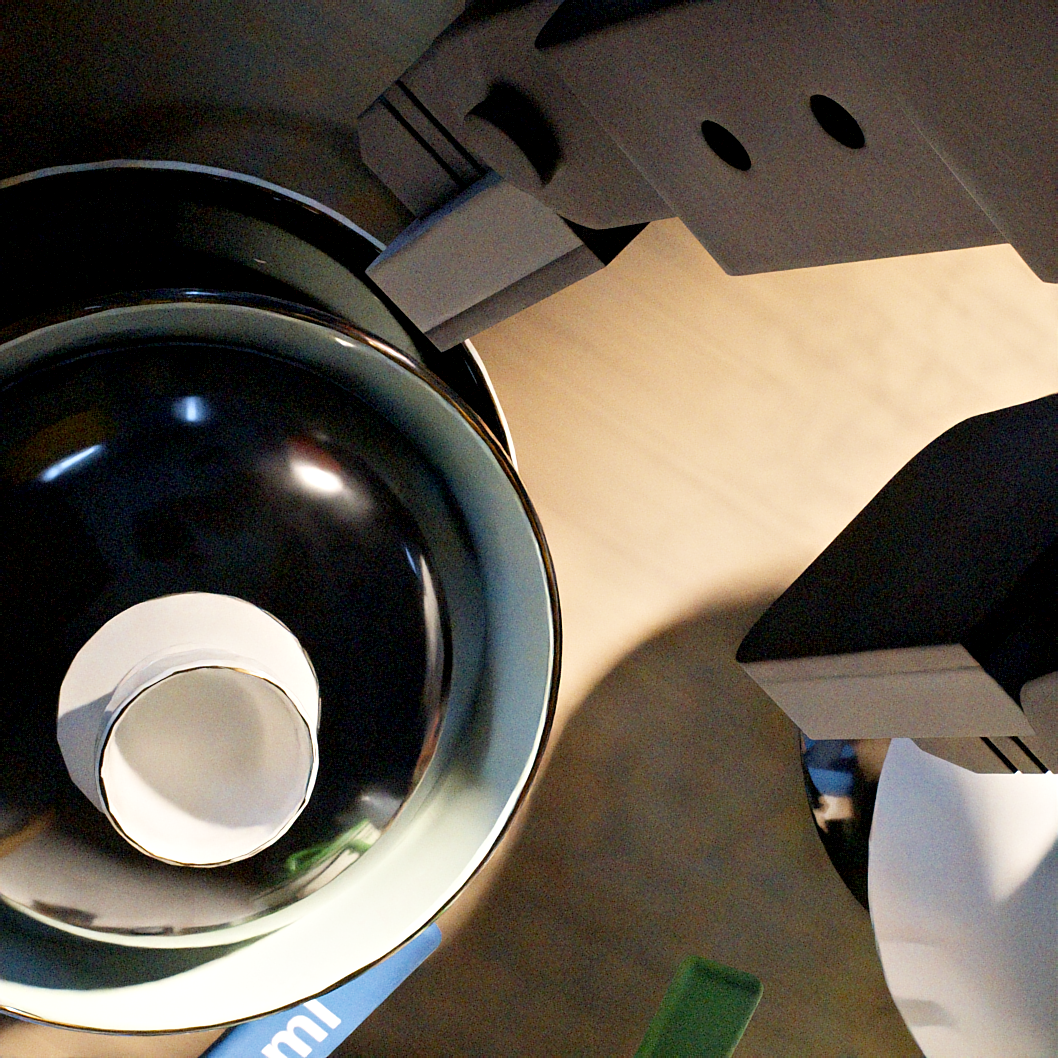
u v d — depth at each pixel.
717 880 0.497
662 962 0.499
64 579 0.367
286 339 0.380
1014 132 0.090
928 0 0.088
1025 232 0.095
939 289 0.473
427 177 0.173
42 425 0.371
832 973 0.508
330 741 0.380
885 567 0.178
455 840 0.406
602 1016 0.500
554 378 0.462
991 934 0.406
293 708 0.360
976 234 0.103
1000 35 0.087
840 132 0.106
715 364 0.468
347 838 0.390
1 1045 0.475
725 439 0.472
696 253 0.462
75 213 0.417
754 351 0.469
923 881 0.408
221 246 0.428
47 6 0.426
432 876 0.407
